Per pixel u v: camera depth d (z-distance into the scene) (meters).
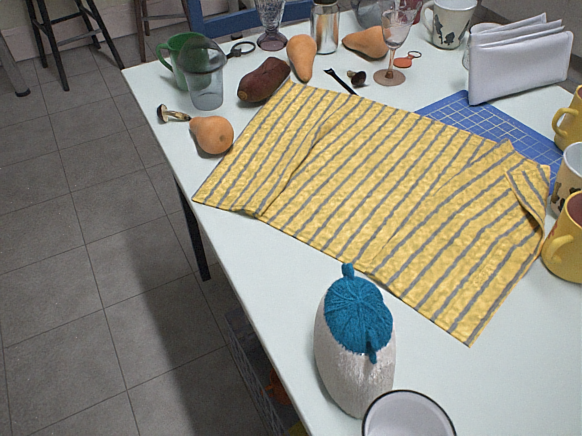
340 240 0.734
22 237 1.778
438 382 0.584
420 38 1.169
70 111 2.325
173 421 1.307
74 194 1.928
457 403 0.566
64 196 1.921
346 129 0.924
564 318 0.638
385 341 0.506
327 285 0.684
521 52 0.939
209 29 1.374
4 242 1.764
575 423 0.547
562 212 0.645
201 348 1.452
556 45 0.962
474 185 0.795
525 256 0.687
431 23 1.220
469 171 0.808
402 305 0.659
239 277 0.698
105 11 2.718
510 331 0.627
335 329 0.517
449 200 0.771
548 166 0.813
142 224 1.806
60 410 1.336
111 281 1.631
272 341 0.627
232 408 1.326
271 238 0.747
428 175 0.826
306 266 0.708
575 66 2.347
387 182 0.817
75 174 2.010
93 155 2.092
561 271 0.670
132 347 1.461
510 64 0.947
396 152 0.870
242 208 0.770
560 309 0.648
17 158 2.092
